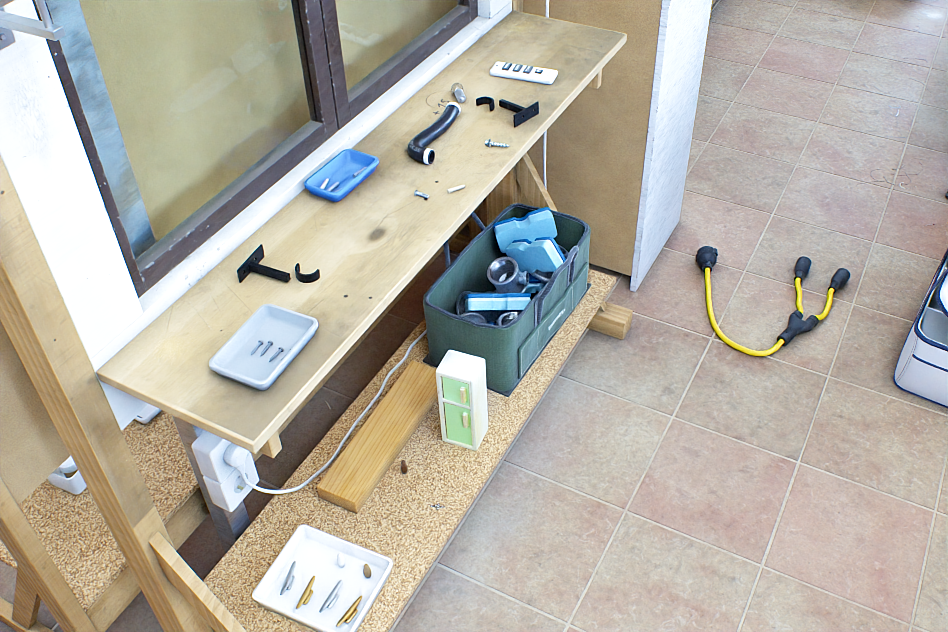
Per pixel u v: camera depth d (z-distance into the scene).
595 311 2.169
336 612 1.593
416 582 1.637
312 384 1.147
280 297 1.259
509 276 2.104
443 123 1.547
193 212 1.448
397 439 1.836
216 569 1.665
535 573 1.875
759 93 3.308
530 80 1.687
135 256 1.273
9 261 0.988
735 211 2.778
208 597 1.433
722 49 3.571
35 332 1.054
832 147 3.032
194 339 1.201
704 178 2.912
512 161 1.504
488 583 1.861
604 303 2.375
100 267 1.116
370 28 1.730
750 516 1.962
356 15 1.676
